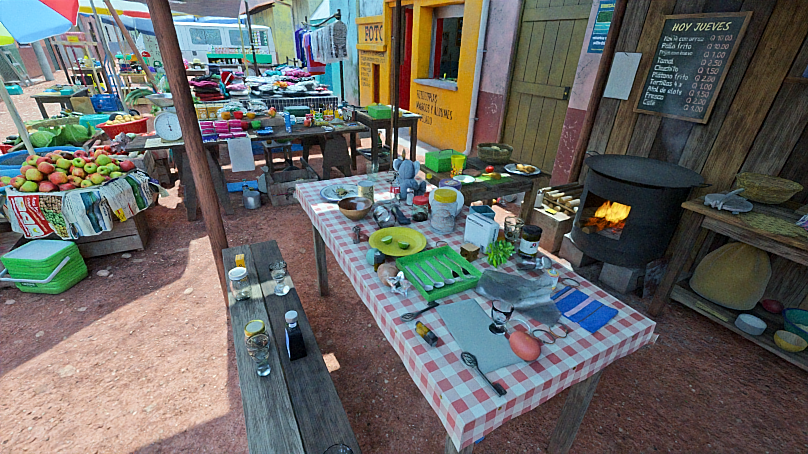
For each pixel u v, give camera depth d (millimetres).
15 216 2207
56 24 3915
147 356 1794
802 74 1871
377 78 7191
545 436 1479
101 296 2193
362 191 1671
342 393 1635
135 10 5806
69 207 2179
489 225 1299
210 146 3689
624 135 2745
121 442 1410
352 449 985
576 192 2927
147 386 1638
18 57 11673
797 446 1472
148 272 2427
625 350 1019
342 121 3605
